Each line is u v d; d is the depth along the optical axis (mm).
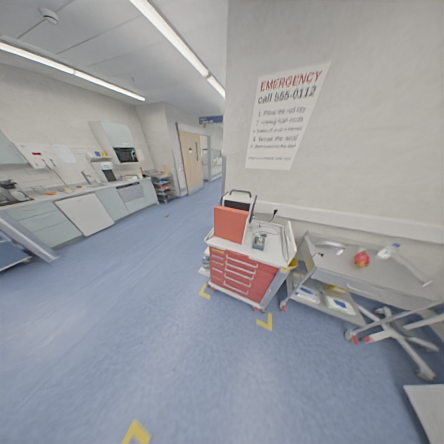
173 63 1606
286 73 797
